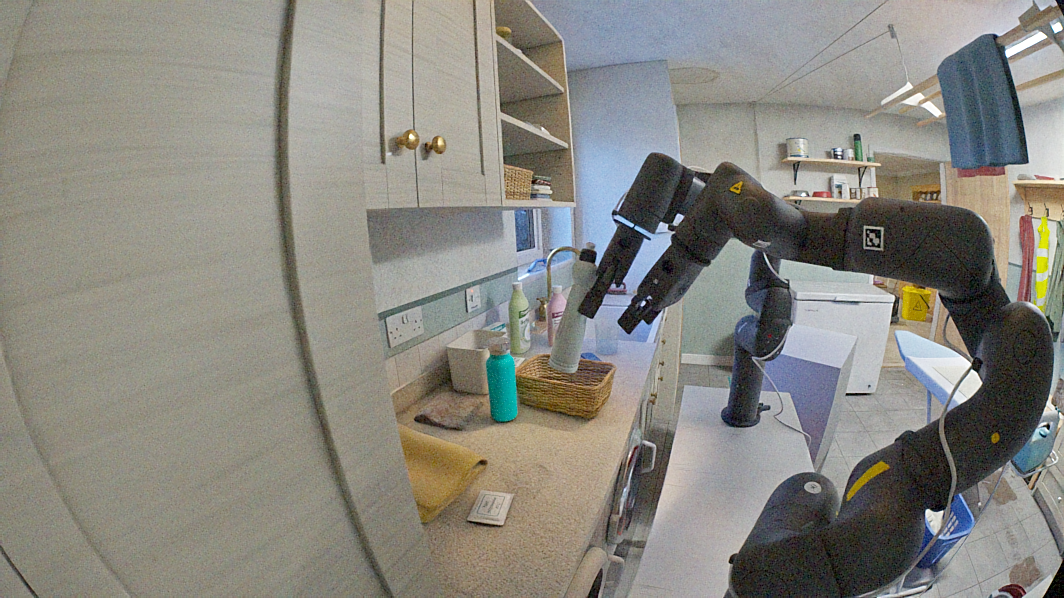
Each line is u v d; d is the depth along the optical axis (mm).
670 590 450
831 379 1075
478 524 570
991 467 93
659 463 1926
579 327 654
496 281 1506
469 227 1316
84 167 75
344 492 207
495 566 475
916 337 1065
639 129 2091
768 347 781
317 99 175
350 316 210
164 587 85
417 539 259
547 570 461
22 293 52
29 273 55
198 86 117
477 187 775
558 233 2393
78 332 78
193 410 127
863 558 147
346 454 203
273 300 170
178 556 100
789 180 2563
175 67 103
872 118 2037
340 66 185
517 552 503
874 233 249
